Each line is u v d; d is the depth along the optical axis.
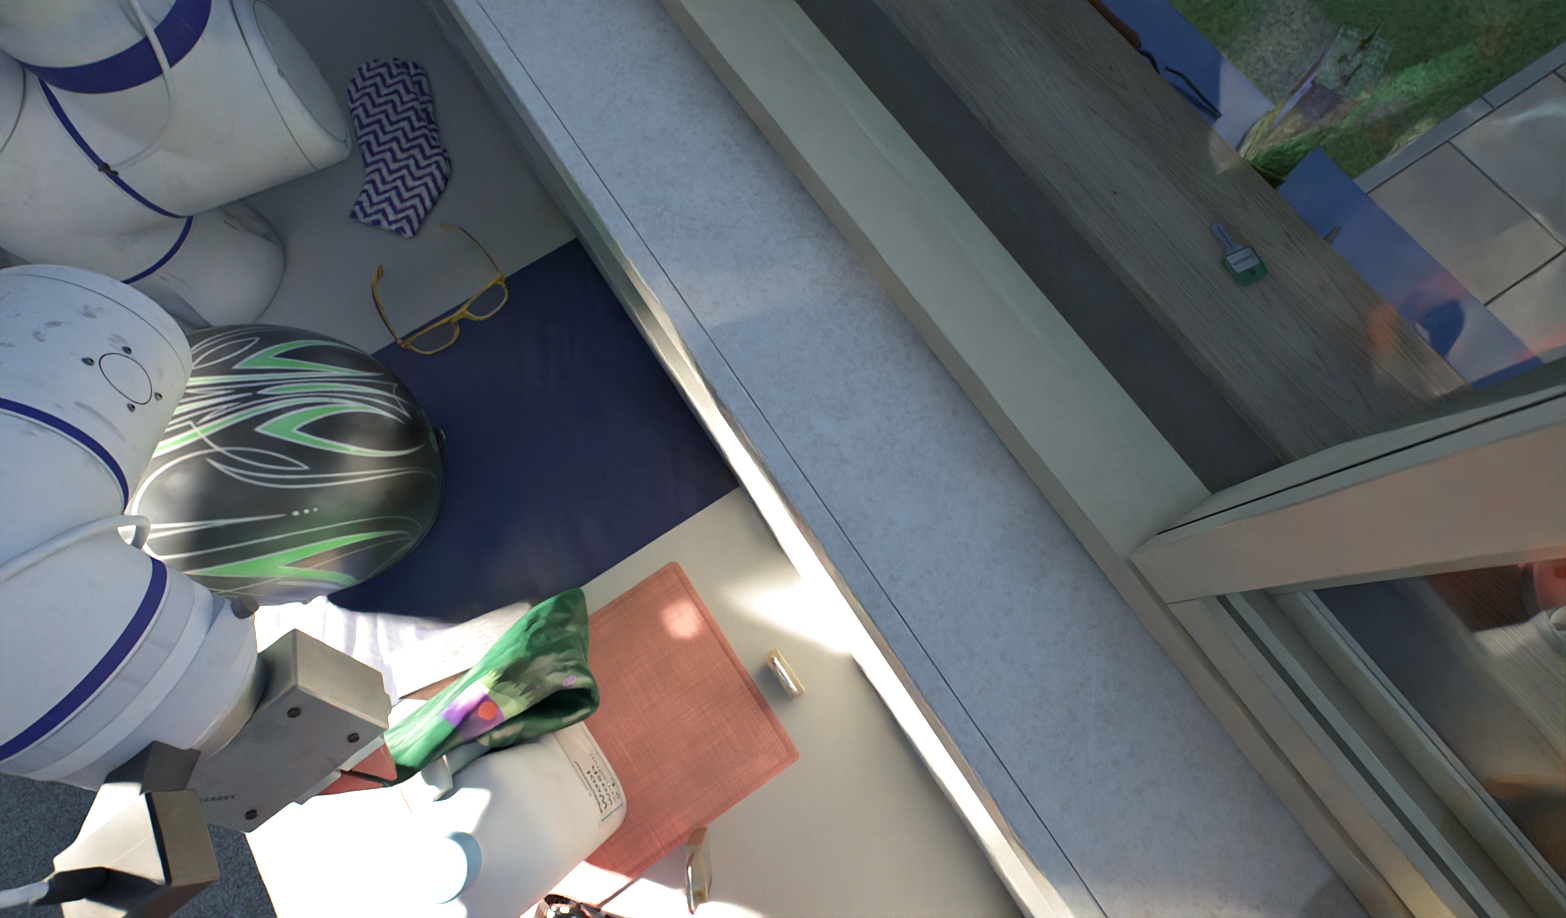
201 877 0.284
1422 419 0.270
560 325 0.831
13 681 0.275
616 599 0.745
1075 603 0.444
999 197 0.510
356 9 0.962
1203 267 0.491
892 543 0.456
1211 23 2.027
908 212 0.481
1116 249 0.496
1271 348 0.474
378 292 0.849
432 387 0.815
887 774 0.698
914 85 0.541
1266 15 2.029
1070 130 0.522
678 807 0.691
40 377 0.327
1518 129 1.914
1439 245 1.829
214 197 0.692
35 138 0.603
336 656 0.411
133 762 0.312
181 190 0.667
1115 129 0.521
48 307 0.359
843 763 0.702
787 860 0.681
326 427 0.579
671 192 0.527
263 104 0.635
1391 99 1.946
